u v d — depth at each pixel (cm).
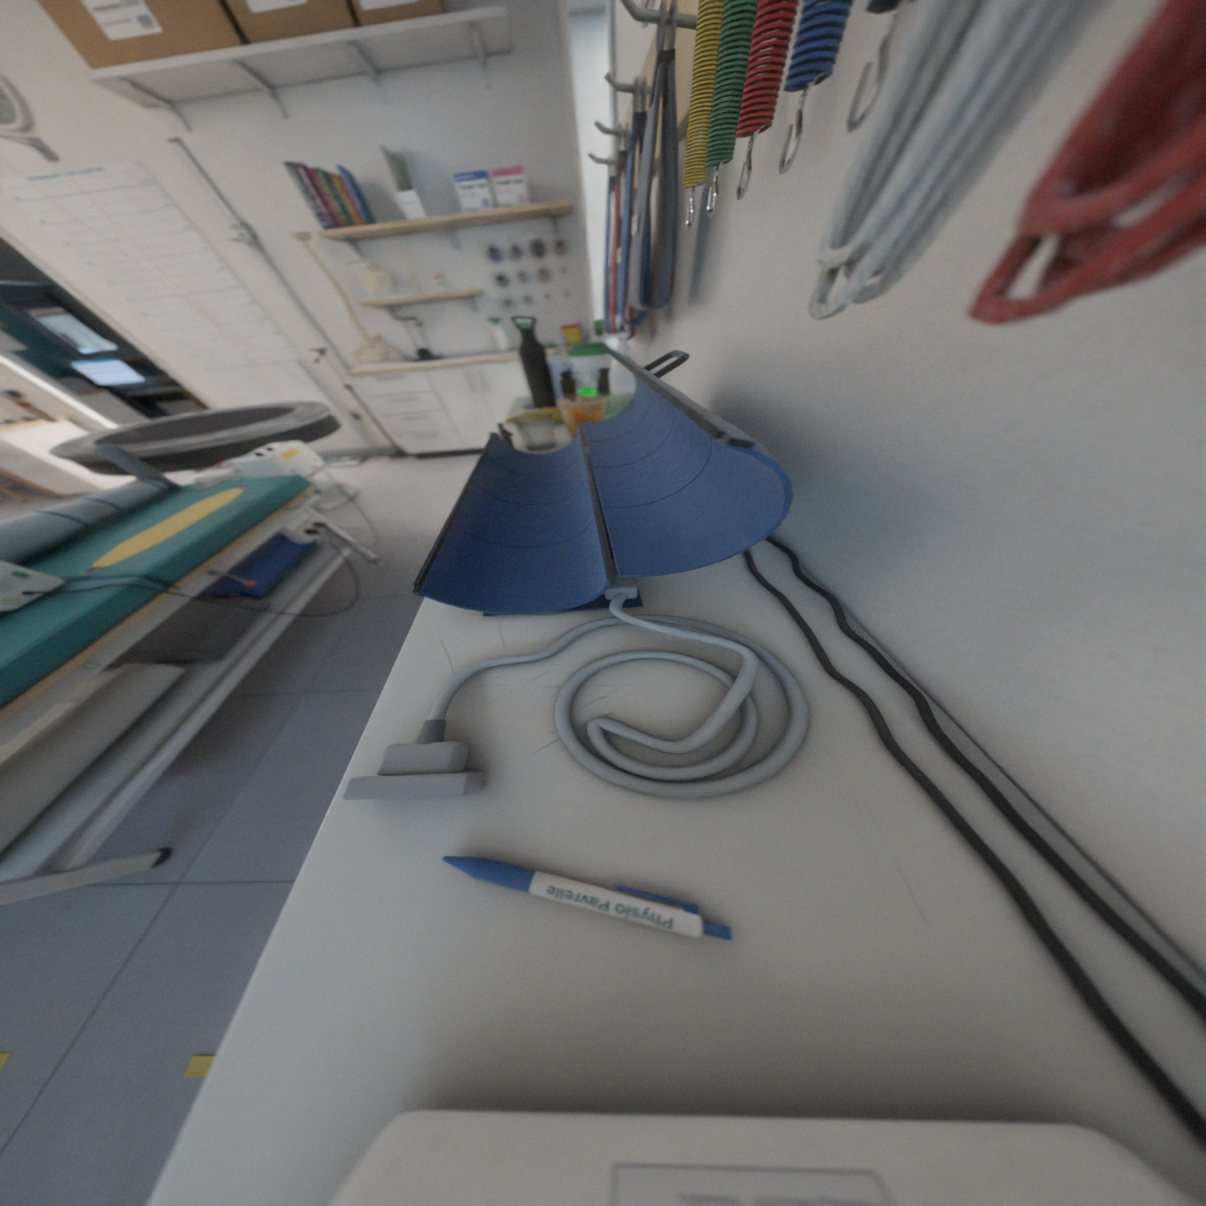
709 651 28.9
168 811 88.2
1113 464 14.3
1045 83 9.6
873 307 23.8
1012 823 18.1
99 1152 51.1
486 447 57.5
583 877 18.1
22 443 257.7
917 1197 9.6
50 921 72.8
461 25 128.5
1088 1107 12.1
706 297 49.3
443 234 193.9
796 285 30.8
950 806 18.7
